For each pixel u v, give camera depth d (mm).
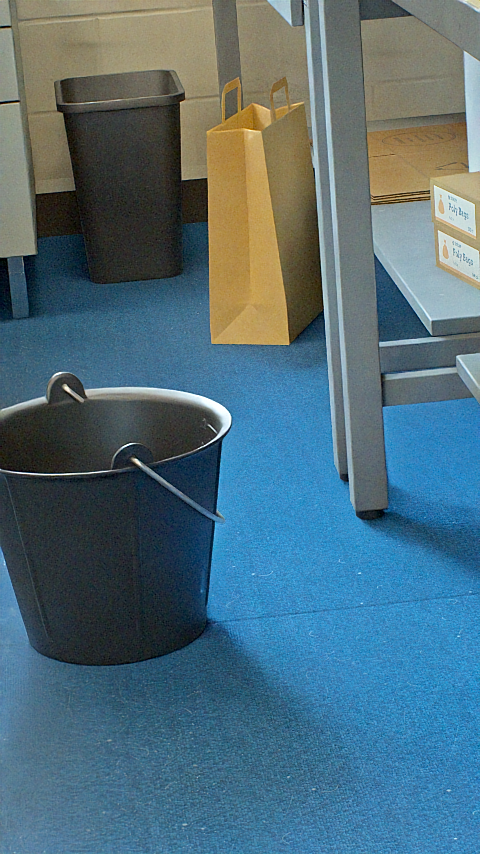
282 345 3831
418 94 4808
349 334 2877
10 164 4011
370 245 2842
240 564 2845
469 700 2403
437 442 3258
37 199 4789
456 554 2821
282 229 3805
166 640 2575
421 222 3685
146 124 4246
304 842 2127
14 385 3720
